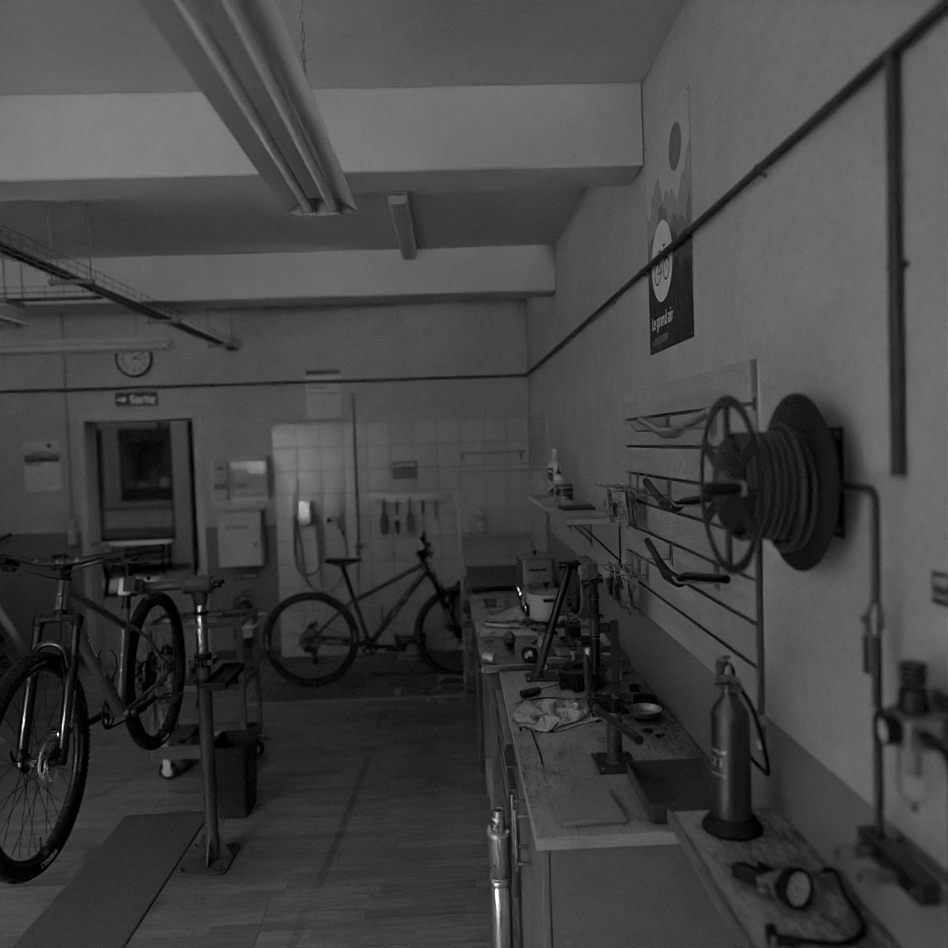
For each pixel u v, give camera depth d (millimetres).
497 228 4667
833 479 1374
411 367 7062
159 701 3570
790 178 1648
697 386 2248
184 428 12657
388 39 2452
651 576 2845
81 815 4119
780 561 1767
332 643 6128
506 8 2299
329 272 5066
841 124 1433
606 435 3658
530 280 5106
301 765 4674
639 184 2894
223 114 1718
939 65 1148
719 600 2166
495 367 7084
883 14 1286
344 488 7078
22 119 2747
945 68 1135
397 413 7074
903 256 1255
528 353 6955
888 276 1255
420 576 6159
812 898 1472
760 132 1793
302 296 5068
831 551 1527
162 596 3918
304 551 7089
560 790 2132
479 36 2453
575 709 2645
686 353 2402
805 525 1489
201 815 4062
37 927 3140
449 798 4173
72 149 2756
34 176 2755
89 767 4750
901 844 1319
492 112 2793
